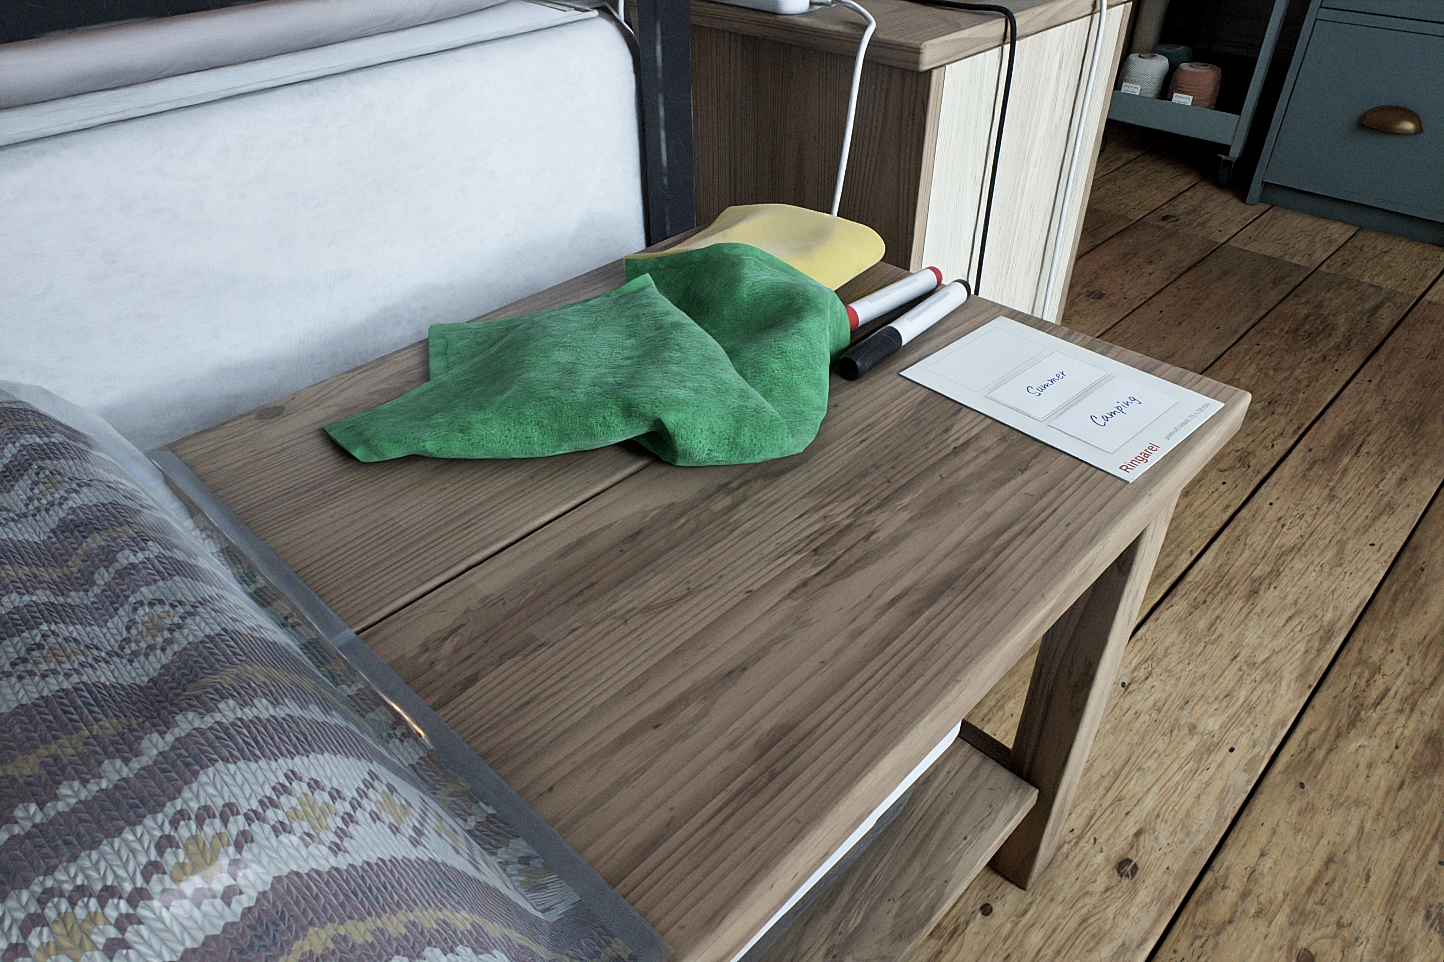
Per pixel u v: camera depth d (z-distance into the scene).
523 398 0.500
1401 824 0.848
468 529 0.464
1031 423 0.529
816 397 0.528
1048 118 0.912
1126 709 0.952
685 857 0.326
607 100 0.786
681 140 0.829
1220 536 1.157
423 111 0.678
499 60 0.718
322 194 0.648
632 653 0.399
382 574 0.439
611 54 0.777
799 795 0.345
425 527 0.466
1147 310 1.618
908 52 0.735
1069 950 0.762
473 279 0.765
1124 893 0.800
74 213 0.550
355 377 0.578
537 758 0.358
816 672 0.390
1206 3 2.318
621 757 0.358
